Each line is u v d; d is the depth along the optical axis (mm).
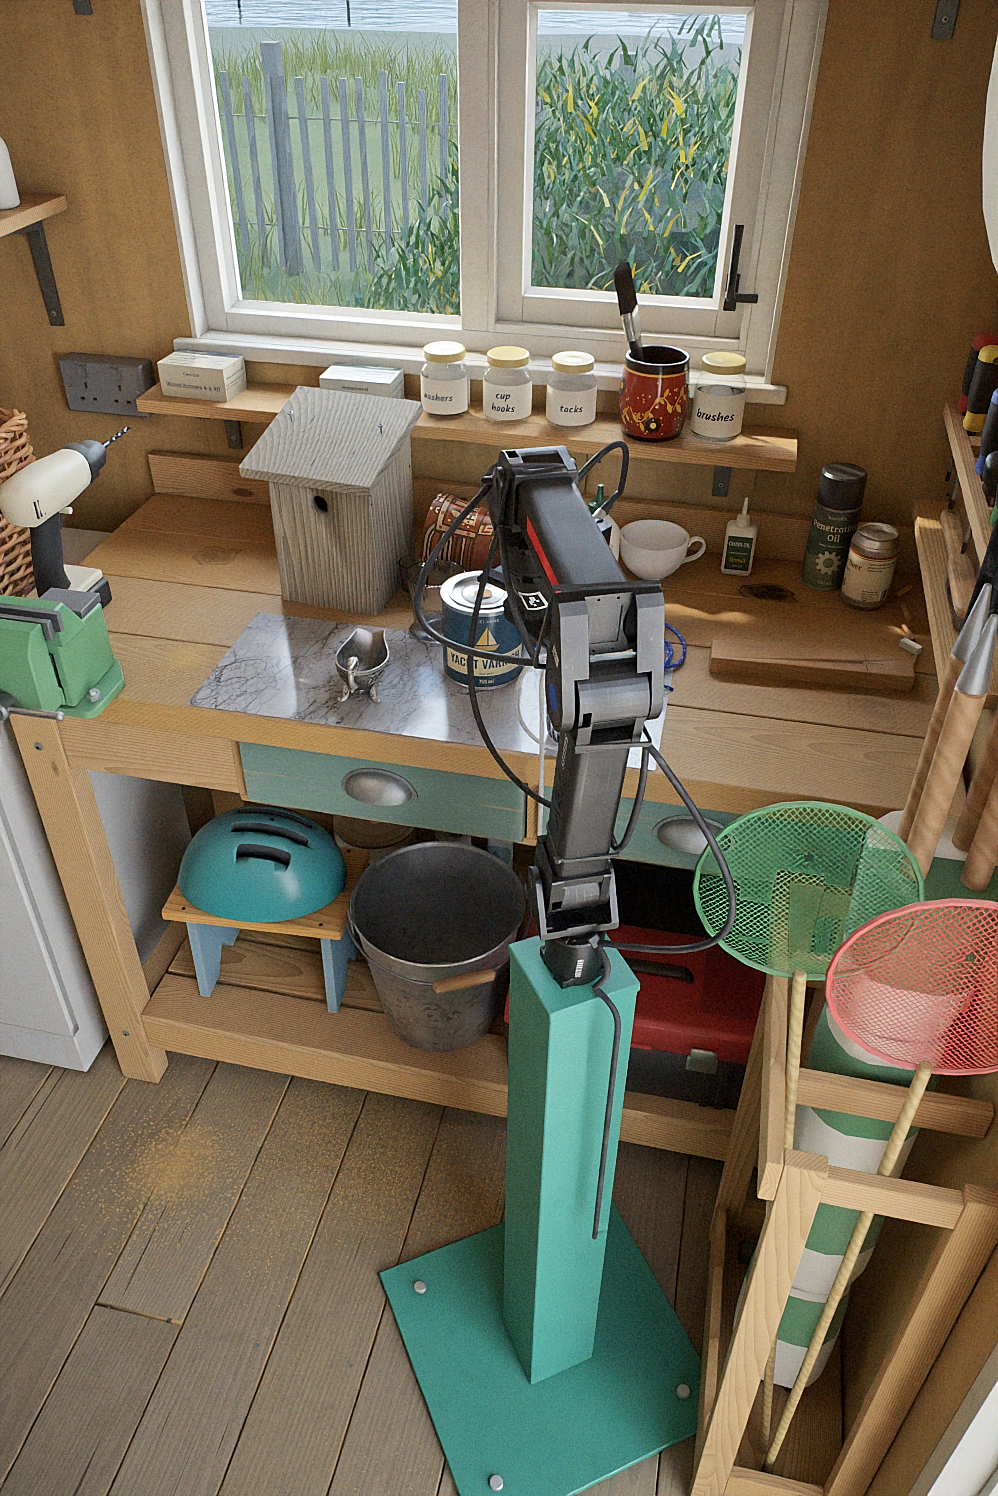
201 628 1574
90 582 1574
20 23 1554
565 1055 1168
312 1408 1602
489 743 1168
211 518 1851
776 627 1585
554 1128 1242
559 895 1083
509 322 1705
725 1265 1734
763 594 1658
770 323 1612
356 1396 1619
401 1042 1883
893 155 1419
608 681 894
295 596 1628
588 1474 1526
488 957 1714
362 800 1451
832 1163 1220
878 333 1547
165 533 1806
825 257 1505
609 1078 1167
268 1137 1951
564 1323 1542
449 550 1633
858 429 1630
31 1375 1635
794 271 1524
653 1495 1518
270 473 1474
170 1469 1539
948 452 1621
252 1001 1950
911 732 1388
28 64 1584
